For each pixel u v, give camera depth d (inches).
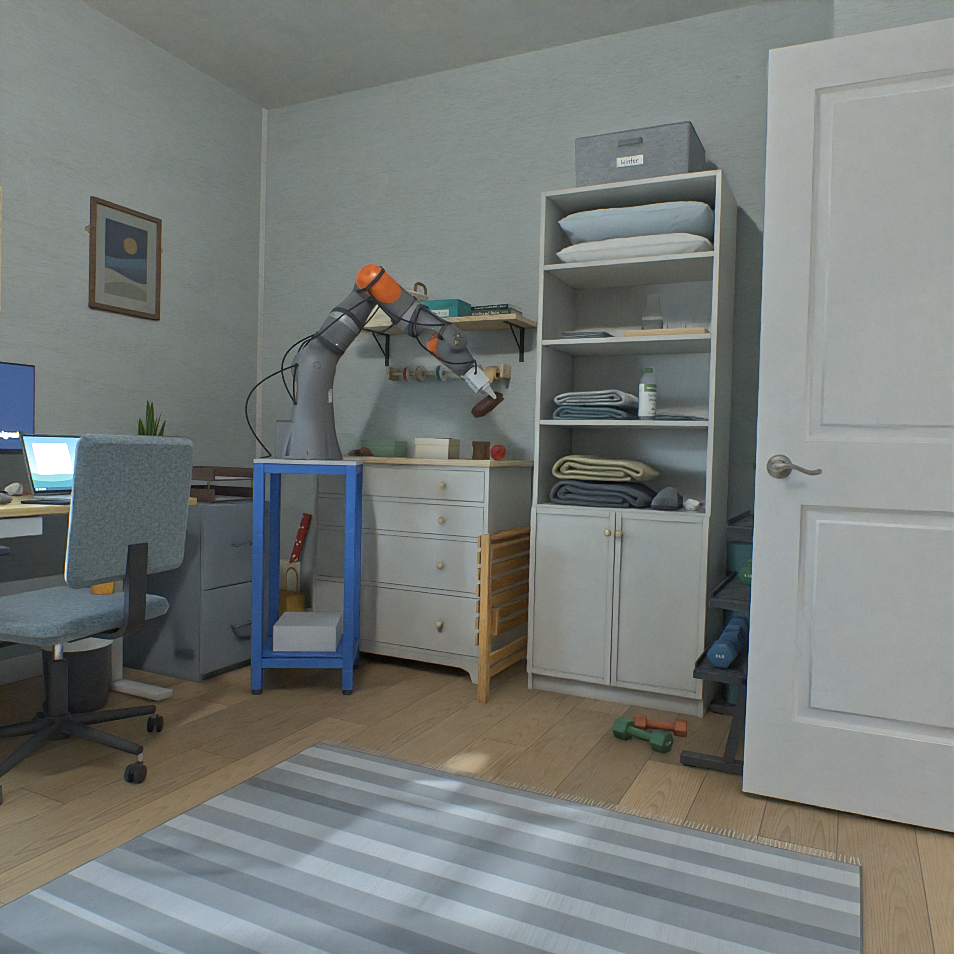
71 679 101.69
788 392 80.16
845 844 72.93
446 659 123.88
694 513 108.00
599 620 113.88
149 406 129.97
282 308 160.19
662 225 112.14
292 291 158.95
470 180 140.48
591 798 81.93
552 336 121.58
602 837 73.08
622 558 112.17
